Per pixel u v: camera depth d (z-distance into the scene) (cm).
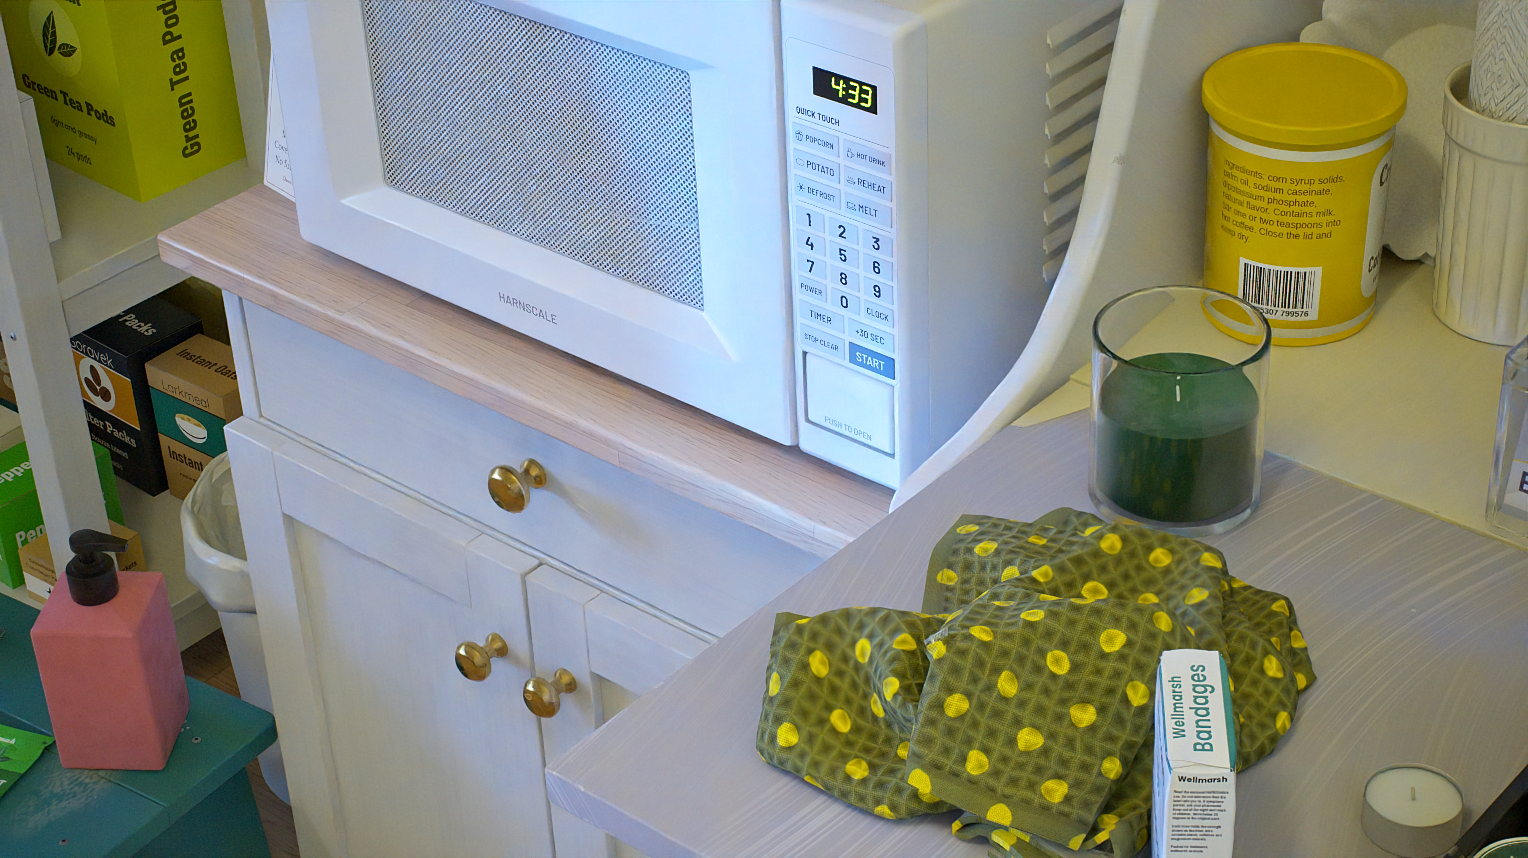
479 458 163.6
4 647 206.9
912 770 102.1
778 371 140.9
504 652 167.5
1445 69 142.8
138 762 192.8
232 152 224.6
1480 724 109.3
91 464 216.6
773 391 141.9
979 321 138.6
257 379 176.7
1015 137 135.4
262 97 218.2
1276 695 108.2
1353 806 105.4
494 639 167.3
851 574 120.0
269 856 206.1
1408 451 126.5
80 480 216.3
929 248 132.5
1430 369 132.6
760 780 108.3
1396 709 110.4
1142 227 134.4
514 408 152.7
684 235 156.2
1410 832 102.0
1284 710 108.1
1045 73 135.6
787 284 137.9
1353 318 134.9
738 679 113.9
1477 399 130.1
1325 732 109.3
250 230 170.1
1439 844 102.4
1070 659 103.9
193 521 212.9
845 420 139.2
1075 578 114.1
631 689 160.5
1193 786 92.0
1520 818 97.0
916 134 128.3
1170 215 136.2
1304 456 126.5
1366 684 111.8
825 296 135.8
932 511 124.0
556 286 150.5
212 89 220.7
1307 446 127.2
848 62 127.5
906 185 129.2
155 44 214.7
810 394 140.1
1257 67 133.9
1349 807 105.4
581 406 150.5
